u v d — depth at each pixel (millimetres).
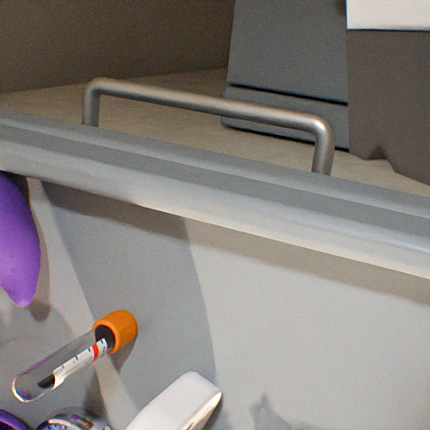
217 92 767
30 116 382
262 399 330
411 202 292
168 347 347
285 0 518
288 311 314
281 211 272
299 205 274
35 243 350
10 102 587
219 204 281
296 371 319
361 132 53
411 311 289
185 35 1007
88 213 351
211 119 604
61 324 375
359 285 297
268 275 314
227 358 334
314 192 302
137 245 342
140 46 909
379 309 295
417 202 293
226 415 341
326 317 307
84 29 797
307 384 318
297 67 526
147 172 299
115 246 348
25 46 716
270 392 327
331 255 299
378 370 301
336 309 304
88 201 349
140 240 341
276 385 325
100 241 351
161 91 385
